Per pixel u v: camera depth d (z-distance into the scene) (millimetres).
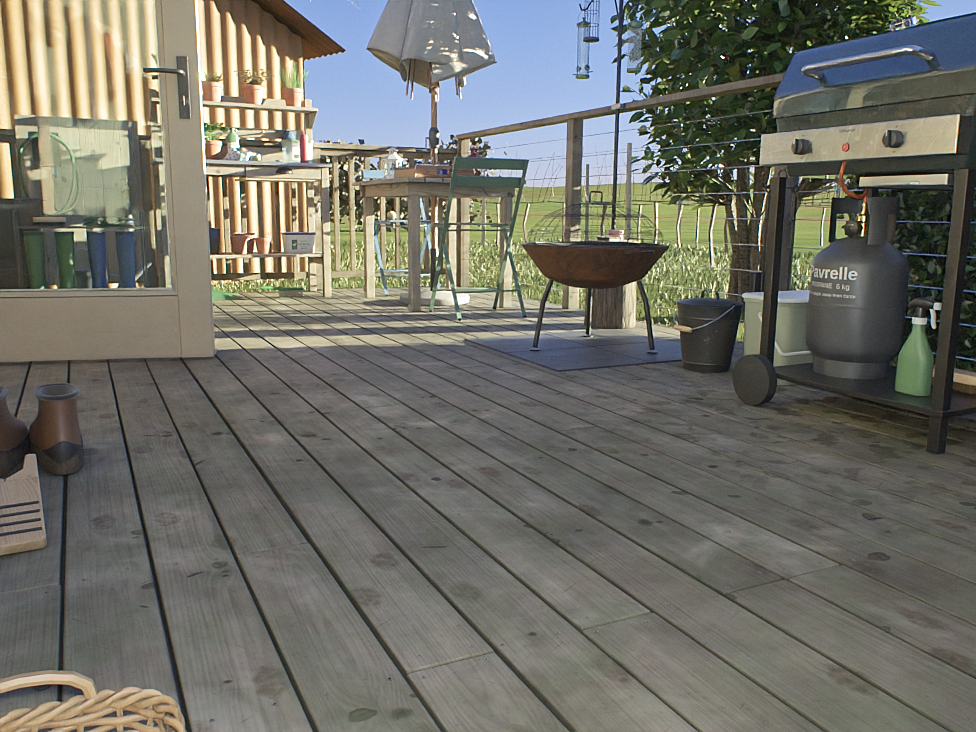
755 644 1090
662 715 933
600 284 3246
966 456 1949
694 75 4468
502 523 1503
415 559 1344
